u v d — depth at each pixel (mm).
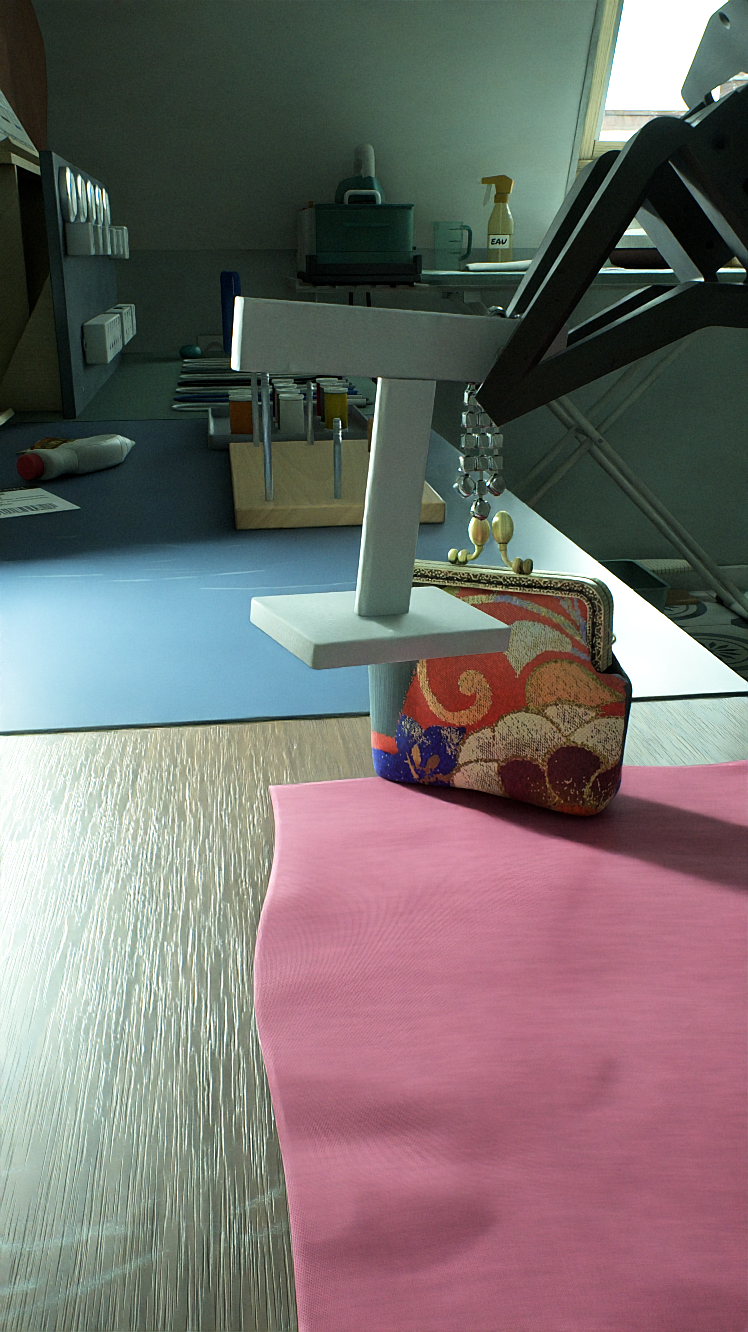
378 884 358
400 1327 211
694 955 322
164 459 1101
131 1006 303
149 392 1629
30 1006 303
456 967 317
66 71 2612
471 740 403
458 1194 239
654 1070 276
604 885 357
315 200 2885
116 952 326
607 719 387
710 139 267
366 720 486
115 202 2830
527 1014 297
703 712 493
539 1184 243
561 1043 286
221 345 3014
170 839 389
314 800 412
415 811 405
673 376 3203
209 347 3011
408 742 417
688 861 371
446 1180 243
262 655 565
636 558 3369
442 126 2796
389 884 358
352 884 359
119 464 1077
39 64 2428
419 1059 280
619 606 640
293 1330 211
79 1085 274
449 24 2639
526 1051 283
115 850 382
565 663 385
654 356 3178
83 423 1337
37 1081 275
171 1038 290
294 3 2571
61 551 764
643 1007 299
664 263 2722
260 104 2711
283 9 2577
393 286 2548
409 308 3052
